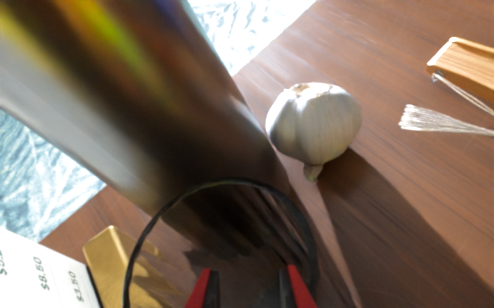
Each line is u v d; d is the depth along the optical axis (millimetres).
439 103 261
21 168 1474
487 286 210
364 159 259
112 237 247
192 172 182
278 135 240
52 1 115
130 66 137
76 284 226
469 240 221
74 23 121
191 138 170
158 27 141
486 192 229
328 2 329
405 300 217
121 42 132
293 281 99
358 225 241
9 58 122
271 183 232
